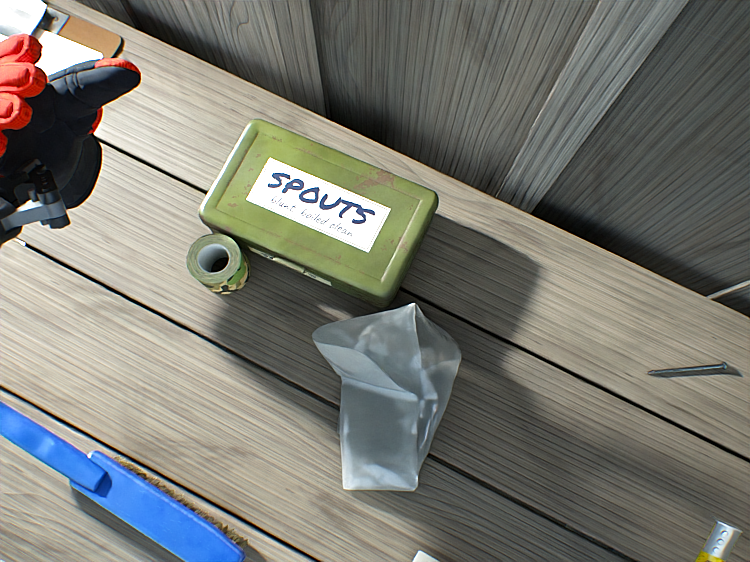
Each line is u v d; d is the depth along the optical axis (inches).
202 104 28.43
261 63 29.18
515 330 26.22
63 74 18.94
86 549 24.43
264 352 26.04
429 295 26.54
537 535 24.50
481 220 27.24
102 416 25.51
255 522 24.63
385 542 24.46
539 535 24.50
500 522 24.61
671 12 15.25
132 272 26.78
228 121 28.25
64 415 25.52
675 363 25.91
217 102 28.45
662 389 25.69
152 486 22.93
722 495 24.80
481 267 26.79
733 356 25.97
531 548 24.40
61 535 24.54
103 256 26.93
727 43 15.67
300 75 27.74
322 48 25.29
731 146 19.07
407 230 24.71
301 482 24.94
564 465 25.06
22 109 15.29
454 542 24.46
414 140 28.94
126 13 30.51
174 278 26.72
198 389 25.73
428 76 23.48
